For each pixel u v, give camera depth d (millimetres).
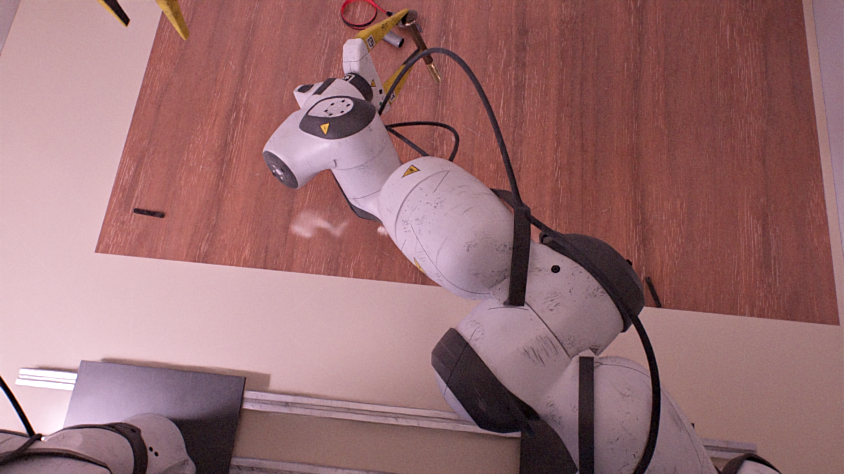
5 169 1123
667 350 1024
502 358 488
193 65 1193
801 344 1028
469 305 1046
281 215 1096
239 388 966
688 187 1116
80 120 1155
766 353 1023
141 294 1050
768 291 1055
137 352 1019
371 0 1225
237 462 938
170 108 1163
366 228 1088
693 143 1144
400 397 998
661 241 1083
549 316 493
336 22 1225
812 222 1095
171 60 1196
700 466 477
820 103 1173
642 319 1040
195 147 1137
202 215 1095
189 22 1224
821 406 996
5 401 993
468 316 533
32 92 1174
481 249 489
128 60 1197
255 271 1064
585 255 512
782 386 1006
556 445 942
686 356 1021
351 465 965
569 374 487
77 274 1061
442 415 961
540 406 486
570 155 1135
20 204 1101
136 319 1037
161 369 975
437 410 985
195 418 952
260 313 1041
